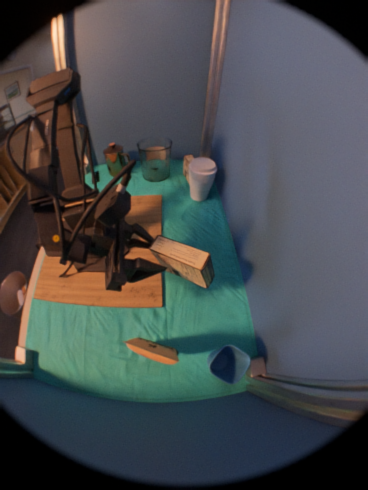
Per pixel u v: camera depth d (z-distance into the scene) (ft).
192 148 2.371
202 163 1.637
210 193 2.051
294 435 0.216
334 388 0.293
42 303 1.112
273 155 0.857
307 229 0.651
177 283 1.363
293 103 0.575
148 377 0.909
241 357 0.840
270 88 0.706
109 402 0.698
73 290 1.210
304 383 0.459
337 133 0.393
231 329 1.153
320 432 0.164
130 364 0.953
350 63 0.183
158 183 2.117
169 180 2.165
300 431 0.223
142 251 1.490
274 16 0.330
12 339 2.500
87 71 1.209
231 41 0.929
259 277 1.118
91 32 0.779
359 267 0.370
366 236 0.345
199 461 0.201
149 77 1.458
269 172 0.929
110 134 2.019
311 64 0.354
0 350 2.142
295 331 0.677
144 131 2.071
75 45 0.856
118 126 1.944
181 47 1.166
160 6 0.664
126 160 2.415
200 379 0.921
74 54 0.955
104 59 1.142
